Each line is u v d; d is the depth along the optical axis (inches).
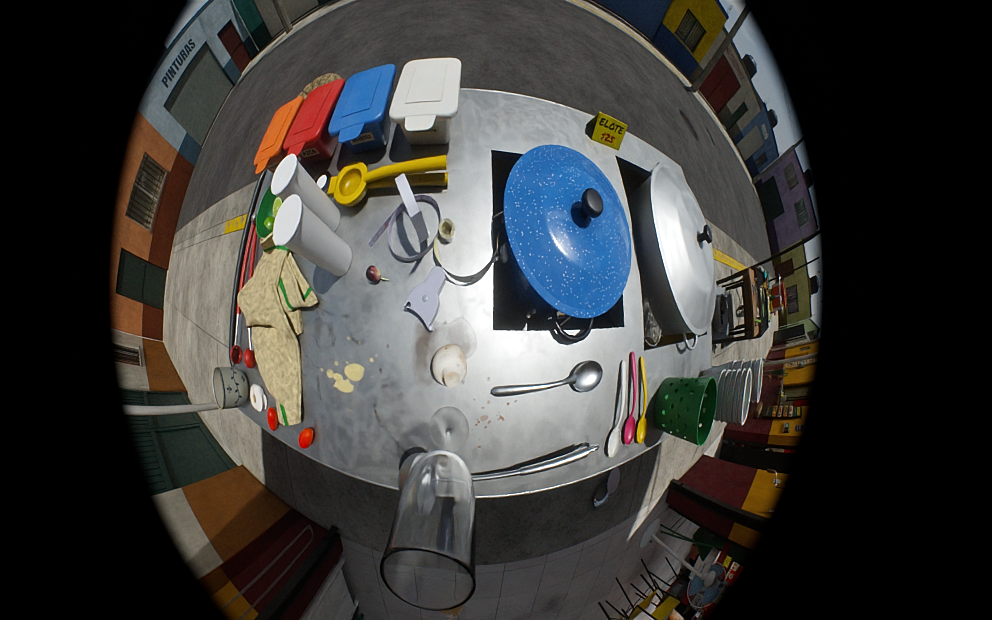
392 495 38.60
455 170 13.21
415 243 12.27
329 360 10.91
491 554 35.43
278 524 24.39
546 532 36.57
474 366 11.12
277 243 6.57
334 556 27.90
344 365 10.91
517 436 10.43
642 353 11.23
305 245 7.74
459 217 12.60
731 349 44.10
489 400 10.80
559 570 32.81
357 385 10.74
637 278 12.19
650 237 11.38
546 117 14.47
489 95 14.73
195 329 41.05
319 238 8.51
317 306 11.47
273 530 21.20
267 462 36.19
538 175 10.62
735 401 4.24
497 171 24.58
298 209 6.82
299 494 35.61
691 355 11.07
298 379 10.34
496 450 10.28
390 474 9.82
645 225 11.90
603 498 37.75
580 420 10.54
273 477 35.34
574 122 14.58
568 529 36.35
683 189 10.50
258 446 36.84
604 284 9.73
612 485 37.14
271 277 10.53
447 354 9.67
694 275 9.07
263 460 36.06
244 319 11.01
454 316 11.57
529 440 10.38
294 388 10.06
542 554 34.84
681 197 10.21
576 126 14.49
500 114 14.30
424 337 11.30
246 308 8.65
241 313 11.08
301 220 6.98
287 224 6.70
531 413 10.67
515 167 11.19
